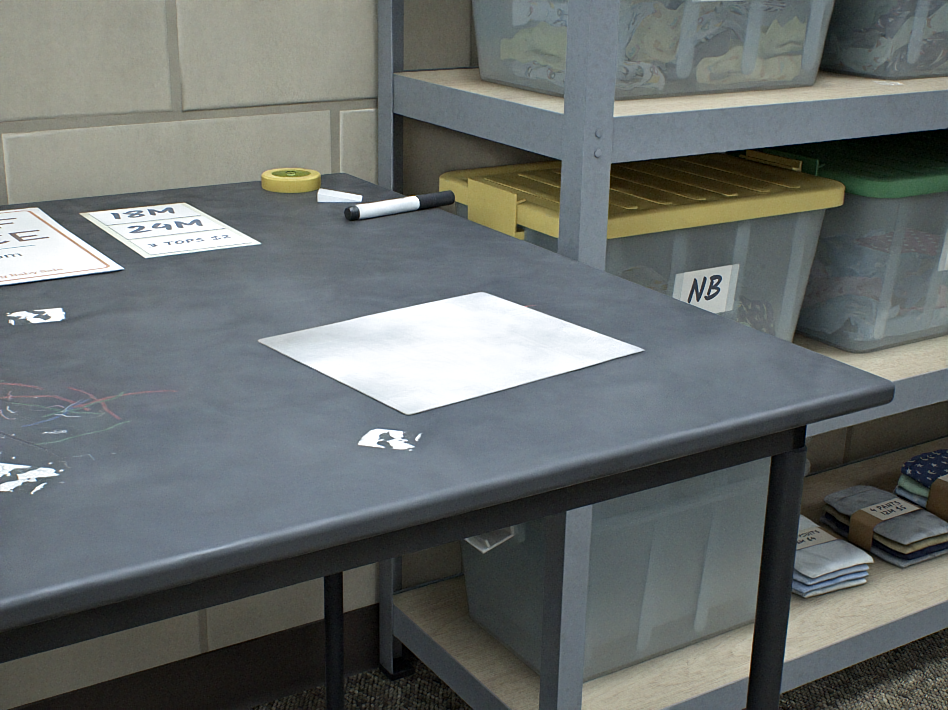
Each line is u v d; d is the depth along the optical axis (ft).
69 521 2.286
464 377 3.007
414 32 5.449
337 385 2.956
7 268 3.795
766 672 3.325
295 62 5.202
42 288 3.637
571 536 4.738
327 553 2.493
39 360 3.074
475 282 3.786
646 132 4.408
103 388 2.907
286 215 4.542
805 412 2.912
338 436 2.674
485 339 3.271
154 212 4.528
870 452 7.900
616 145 4.355
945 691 6.183
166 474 2.481
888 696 6.134
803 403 2.916
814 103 4.794
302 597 5.955
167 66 4.937
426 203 4.651
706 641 5.814
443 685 6.145
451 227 4.424
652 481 2.912
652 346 3.266
